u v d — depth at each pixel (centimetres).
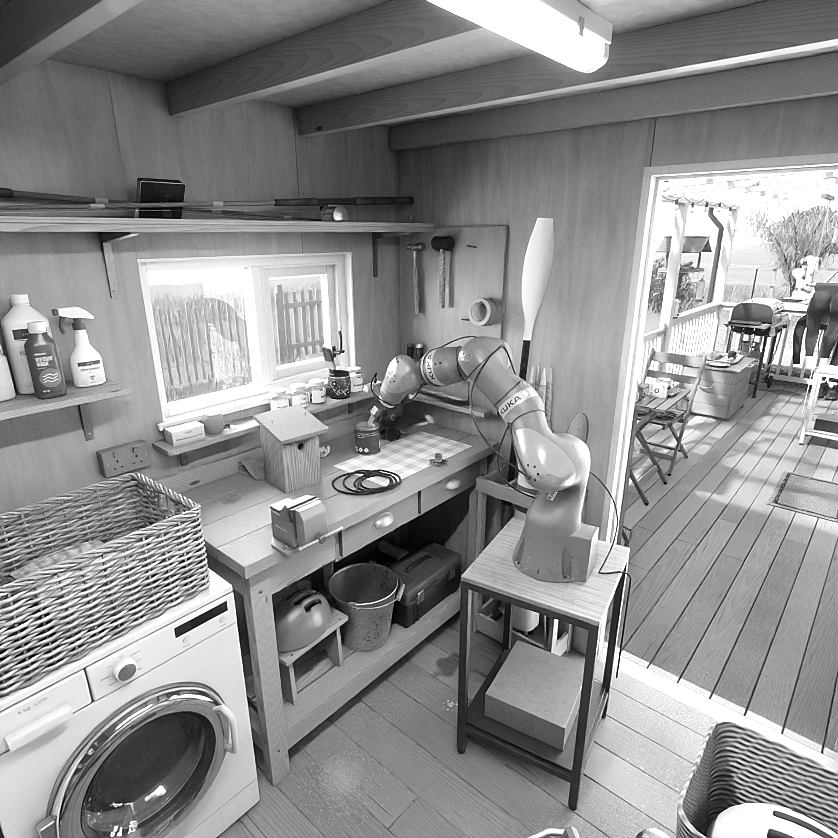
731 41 113.7
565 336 212.8
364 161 230.7
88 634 127.0
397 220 252.2
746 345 626.4
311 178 213.0
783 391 648.8
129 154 163.8
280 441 184.6
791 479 415.5
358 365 253.0
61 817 125.9
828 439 498.3
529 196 208.4
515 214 214.0
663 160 175.7
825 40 104.3
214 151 182.6
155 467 190.3
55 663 122.6
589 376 210.3
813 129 149.8
